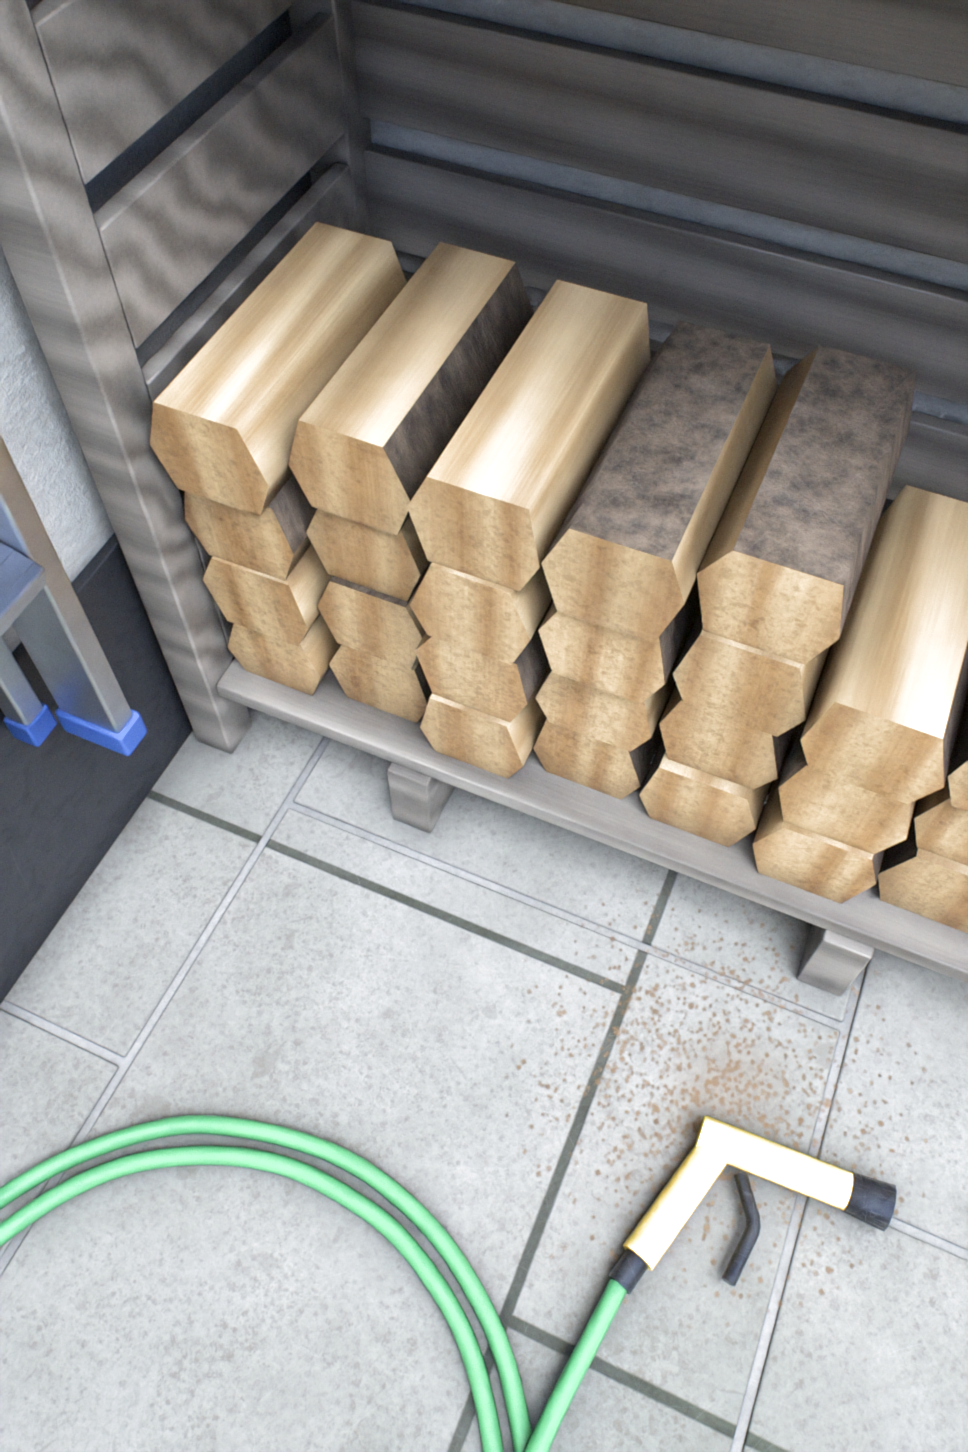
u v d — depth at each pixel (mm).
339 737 1074
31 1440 847
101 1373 872
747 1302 903
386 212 1050
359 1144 969
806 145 845
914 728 756
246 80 830
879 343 947
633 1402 863
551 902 1099
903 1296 906
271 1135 958
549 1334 889
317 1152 951
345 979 1053
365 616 961
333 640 1063
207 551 954
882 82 812
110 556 953
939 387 956
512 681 915
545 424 794
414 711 1056
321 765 1186
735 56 839
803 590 730
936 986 1053
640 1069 1007
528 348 841
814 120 829
